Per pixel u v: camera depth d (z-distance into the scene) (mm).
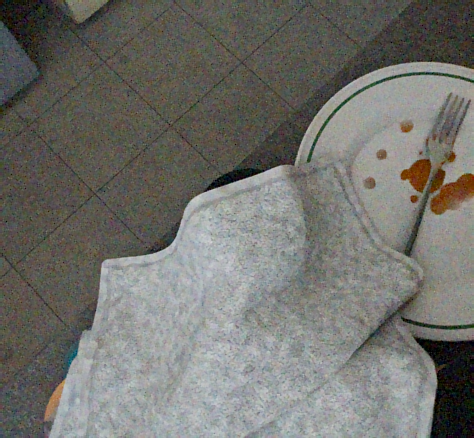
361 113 481
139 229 1420
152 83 1529
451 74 487
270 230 361
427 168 480
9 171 1459
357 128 479
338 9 1595
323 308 380
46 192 1445
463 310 436
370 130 485
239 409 342
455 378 347
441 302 438
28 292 1376
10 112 1504
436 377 356
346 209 460
